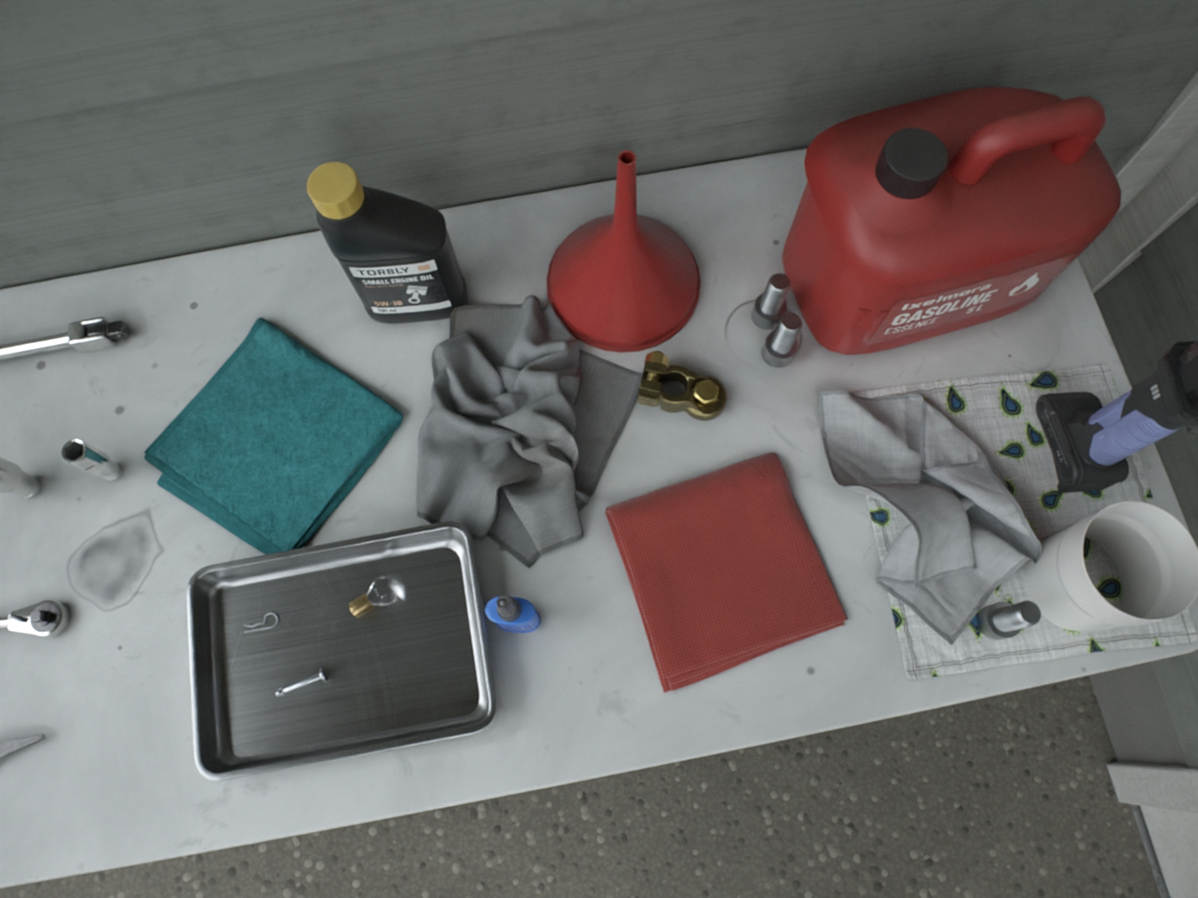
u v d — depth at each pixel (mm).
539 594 725
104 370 797
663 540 729
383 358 796
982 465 732
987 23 741
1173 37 797
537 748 686
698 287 810
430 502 738
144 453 770
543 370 767
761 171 853
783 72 754
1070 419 732
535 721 693
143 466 766
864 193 647
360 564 732
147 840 668
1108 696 1361
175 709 699
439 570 729
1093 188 667
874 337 748
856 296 689
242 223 818
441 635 712
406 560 733
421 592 724
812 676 700
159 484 757
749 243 828
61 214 746
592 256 748
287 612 720
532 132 766
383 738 683
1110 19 761
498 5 625
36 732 695
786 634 703
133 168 714
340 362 795
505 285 817
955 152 668
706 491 735
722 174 853
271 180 759
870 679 698
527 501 726
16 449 773
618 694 698
